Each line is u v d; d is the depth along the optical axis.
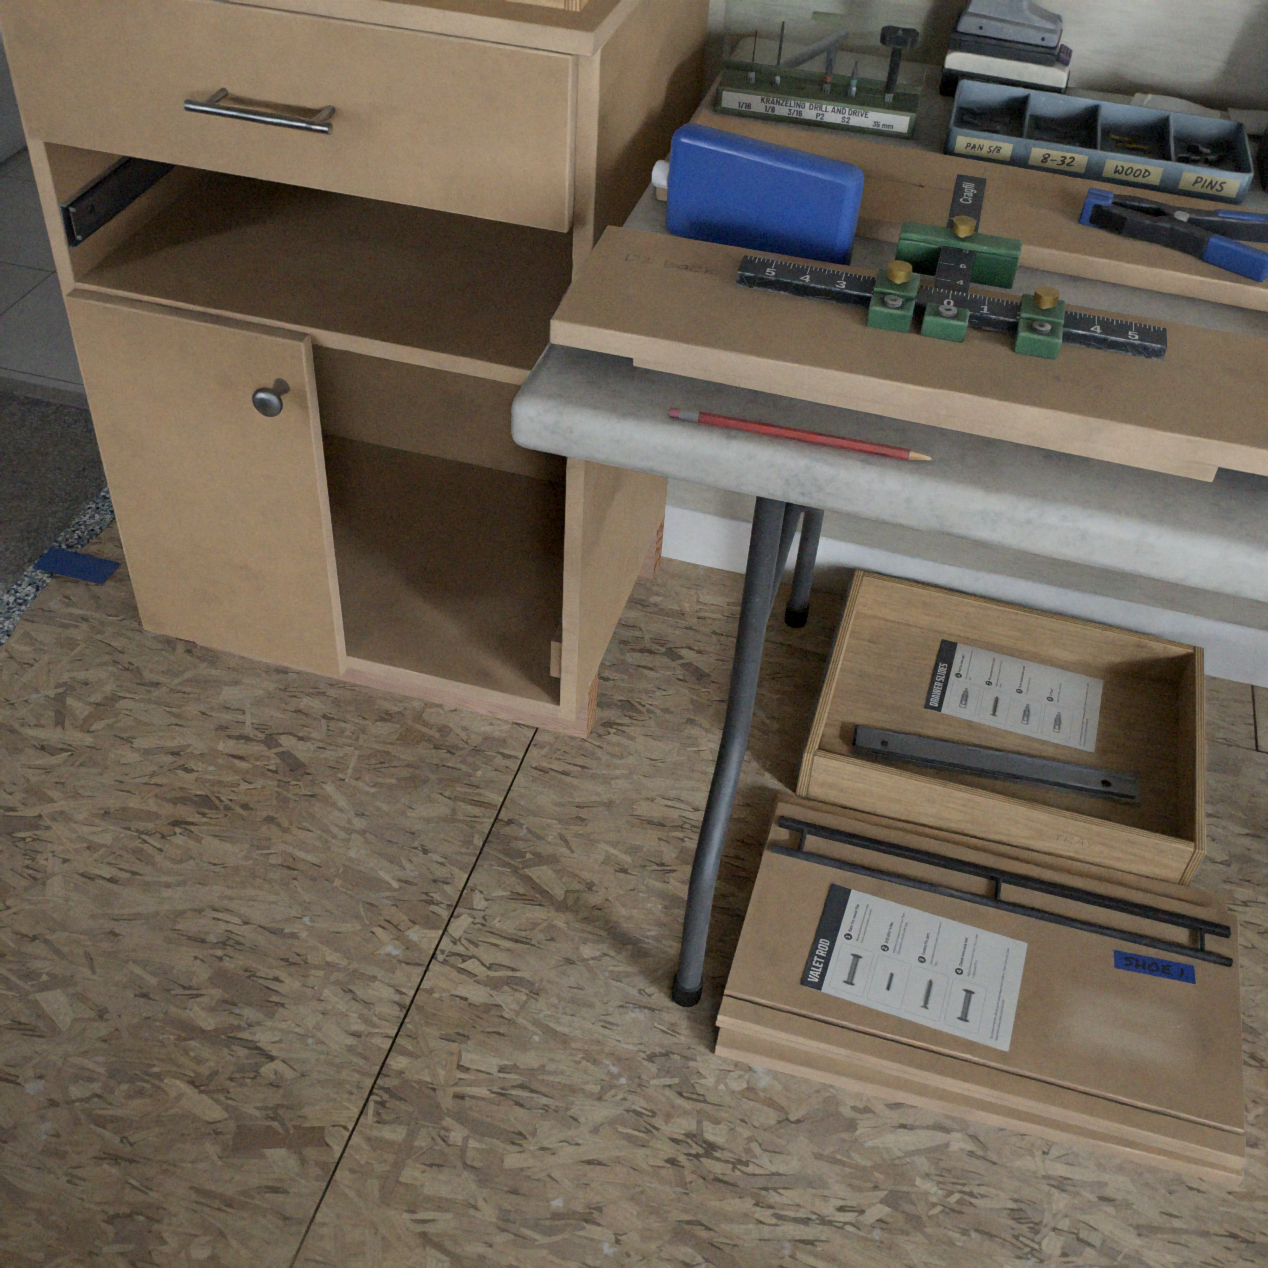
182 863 1.574
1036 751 1.755
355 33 1.149
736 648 1.273
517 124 1.163
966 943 1.503
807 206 1.075
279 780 1.672
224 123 1.236
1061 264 1.133
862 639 1.891
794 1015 1.428
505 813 1.653
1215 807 1.717
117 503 1.583
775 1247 1.289
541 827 1.640
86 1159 1.316
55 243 1.396
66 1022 1.420
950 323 0.966
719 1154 1.354
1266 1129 1.401
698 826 1.654
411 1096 1.382
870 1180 1.342
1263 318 1.103
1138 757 1.756
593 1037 1.441
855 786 1.658
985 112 1.363
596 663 1.694
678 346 0.957
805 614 1.905
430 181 1.218
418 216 1.563
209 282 1.434
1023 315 0.972
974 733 1.773
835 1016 1.430
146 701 1.755
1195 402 0.935
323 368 1.935
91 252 1.437
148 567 1.638
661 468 0.963
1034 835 1.625
